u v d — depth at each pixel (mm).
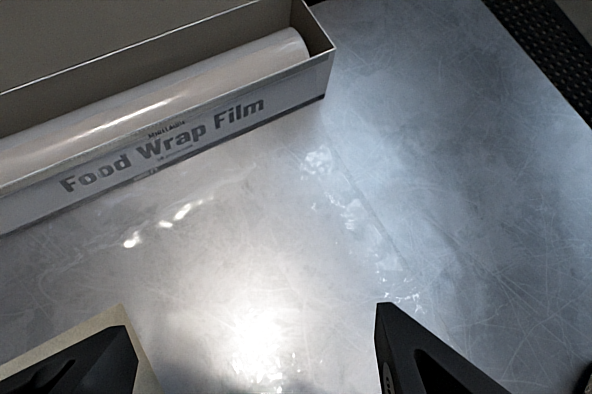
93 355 109
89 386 101
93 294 339
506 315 357
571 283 370
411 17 463
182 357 328
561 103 437
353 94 423
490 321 354
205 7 350
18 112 342
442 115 421
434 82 435
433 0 473
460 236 378
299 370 331
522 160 410
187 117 332
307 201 380
